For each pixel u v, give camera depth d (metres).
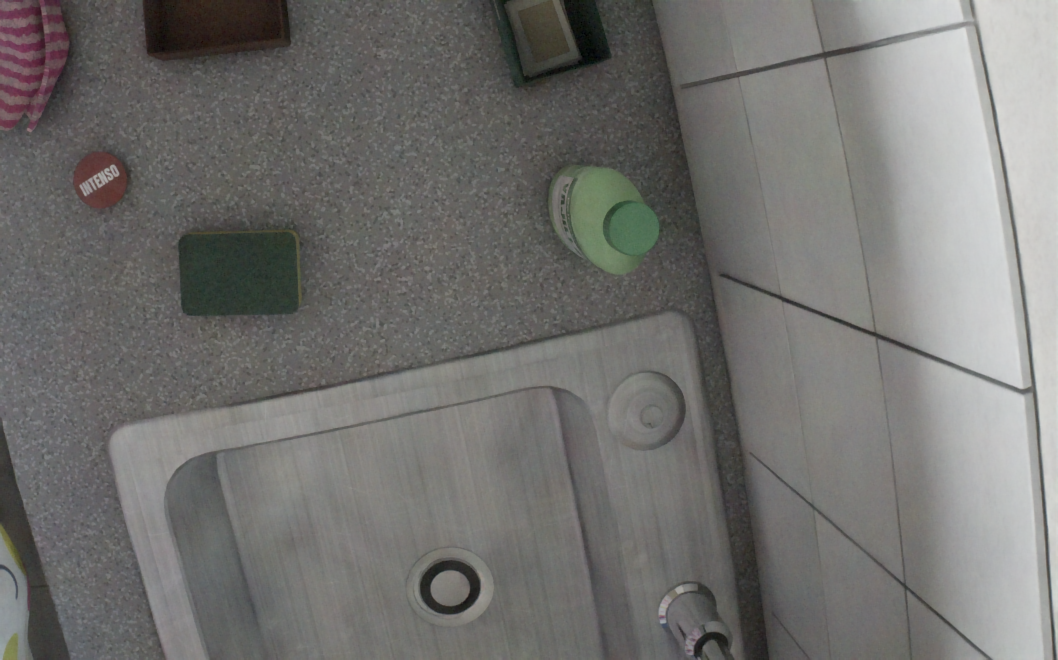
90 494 0.865
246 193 0.873
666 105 0.875
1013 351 0.381
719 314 0.869
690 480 0.862
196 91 0.876
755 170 0.682
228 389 0.868
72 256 0.872
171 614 0.858
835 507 0.624
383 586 1.029
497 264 0.871
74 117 0.876
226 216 0.873
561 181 0.815
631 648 0.879
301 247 0.872
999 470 0.402
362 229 0.872
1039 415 0.377
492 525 1.031
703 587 0.852
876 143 0.486
